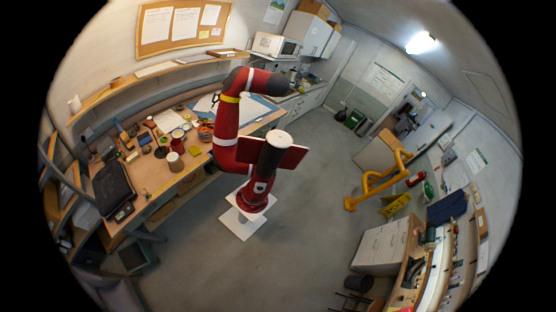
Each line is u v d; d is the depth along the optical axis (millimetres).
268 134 445
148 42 452
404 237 976
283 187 1926
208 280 960
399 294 491
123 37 253
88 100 286
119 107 606
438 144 1751
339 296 1091
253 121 1204
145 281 633
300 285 1155
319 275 1273
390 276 1037
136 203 535
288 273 1233
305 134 2780
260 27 1095
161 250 973
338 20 1865
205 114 1101
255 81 451
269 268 1230
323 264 1377
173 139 765
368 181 2451
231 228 1399
